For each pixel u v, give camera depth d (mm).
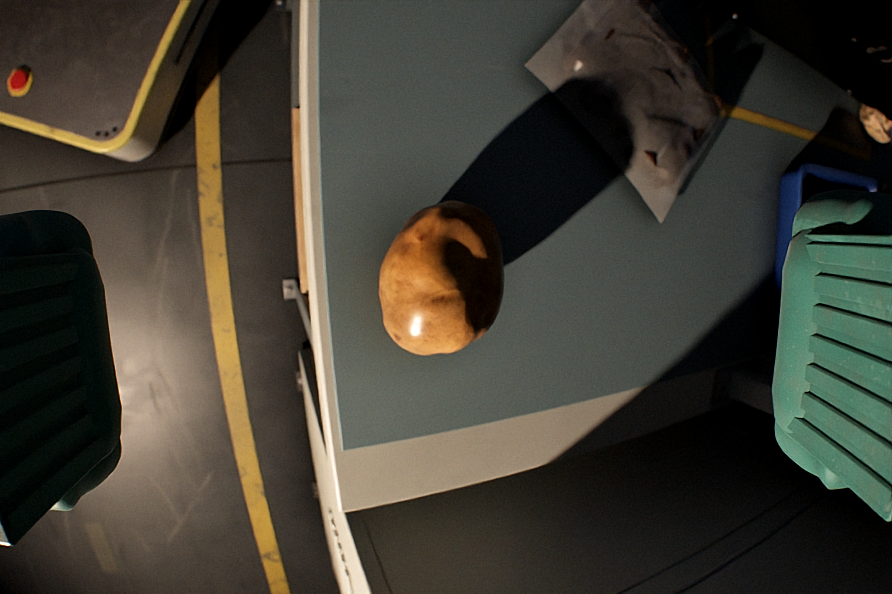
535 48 298
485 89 292
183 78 744
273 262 990
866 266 52
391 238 292
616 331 380
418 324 242
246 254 963
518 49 293
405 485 339
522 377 353
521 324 342
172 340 937
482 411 346
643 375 404
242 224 946
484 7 278
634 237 366
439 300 238
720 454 521
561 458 392
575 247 345
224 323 974
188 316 941
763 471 473
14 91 493
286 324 1030
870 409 50
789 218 423
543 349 354
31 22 475
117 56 554
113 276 858
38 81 509
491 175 307
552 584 346
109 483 932
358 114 266
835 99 459
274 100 910
